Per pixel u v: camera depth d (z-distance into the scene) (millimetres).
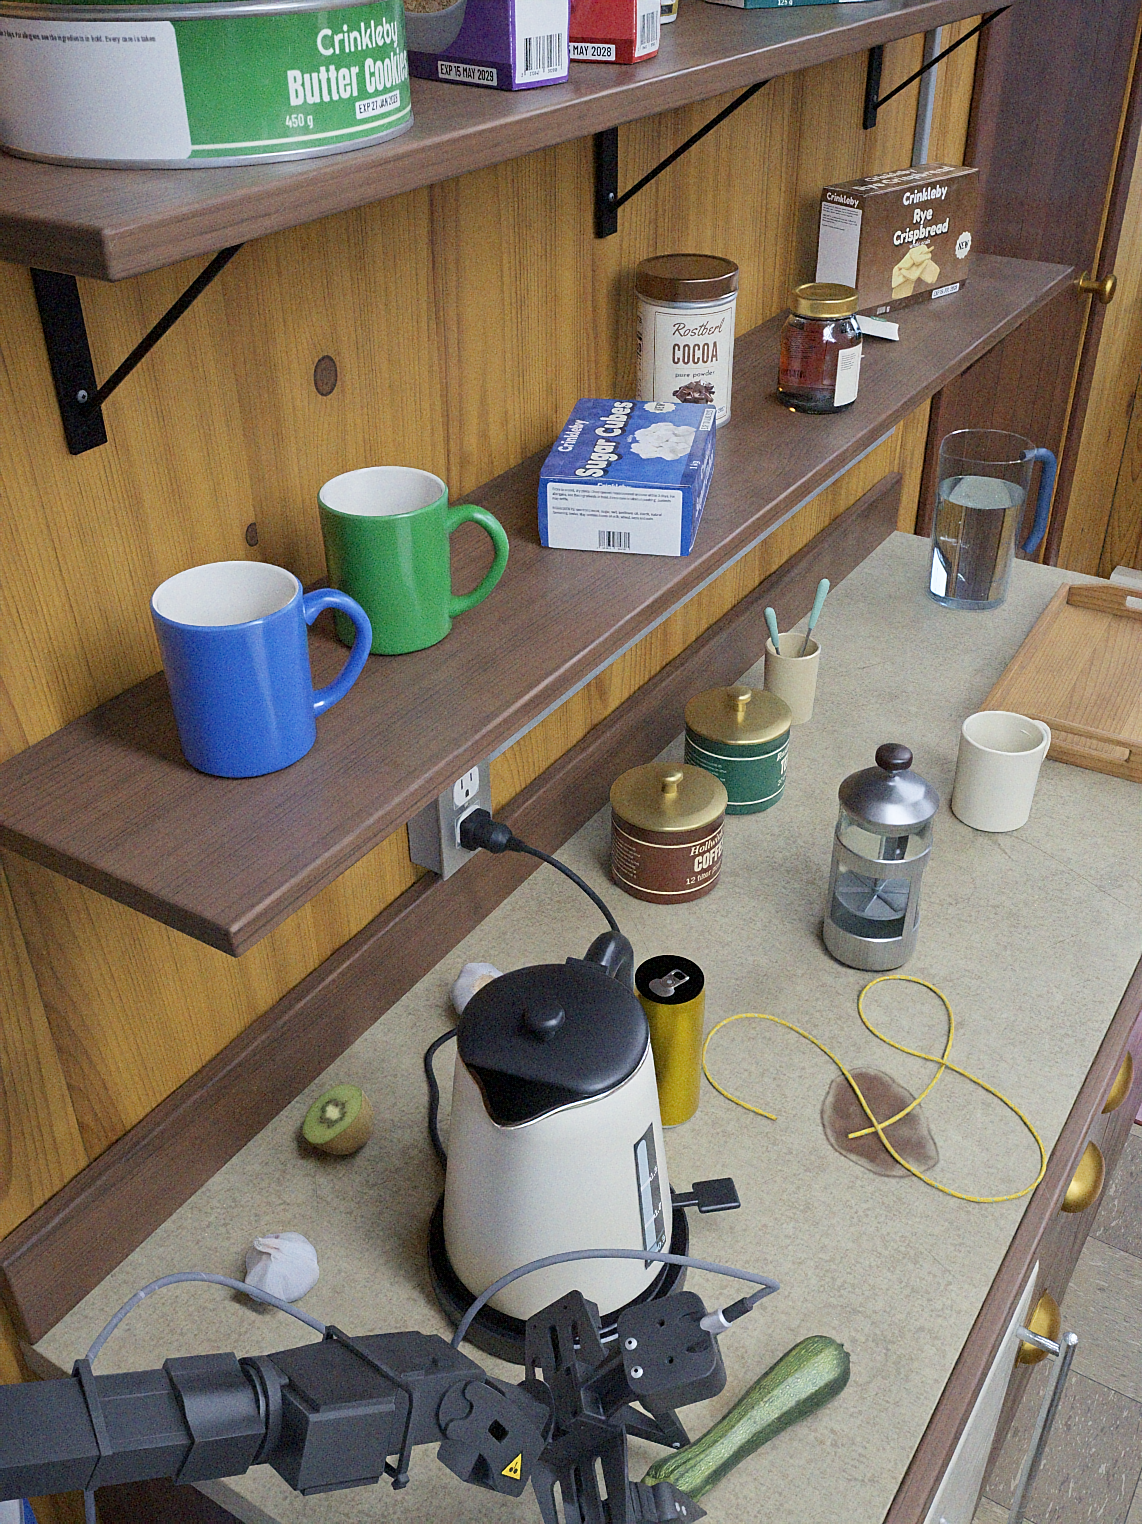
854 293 1210
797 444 1188
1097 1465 1798
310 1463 621
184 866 718
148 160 580
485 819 1177
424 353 1020
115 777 786
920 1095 1115
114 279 512
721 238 1351
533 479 1131
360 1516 846
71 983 907
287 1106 1116
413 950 1208
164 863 721
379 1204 1037
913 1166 1061
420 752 804
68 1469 580
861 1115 1102
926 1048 1162
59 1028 907
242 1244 1009
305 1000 1094
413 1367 684
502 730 839
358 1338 707
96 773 789
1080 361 2719
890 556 1927
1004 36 1801
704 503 1079
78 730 826
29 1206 929
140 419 817
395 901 1192
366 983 1160
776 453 1172
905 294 1500
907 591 1840
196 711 759
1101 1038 1170
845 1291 972
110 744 813
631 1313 740
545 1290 902
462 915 1262
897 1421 893
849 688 1639
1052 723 1490
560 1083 841
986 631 1749
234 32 560
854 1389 912
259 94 575
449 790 1147
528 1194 864
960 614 1786
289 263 881
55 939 885
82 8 552
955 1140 1082
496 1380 747
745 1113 1106
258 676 748
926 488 2093
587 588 971
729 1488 858
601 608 947
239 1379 646
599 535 1011
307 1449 620
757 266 1433
